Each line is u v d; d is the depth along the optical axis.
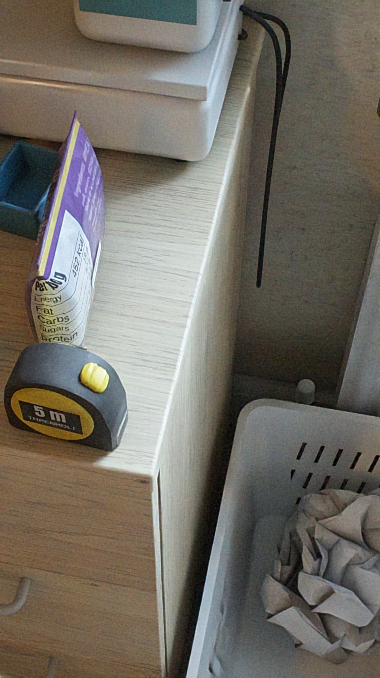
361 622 1.114
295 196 1.087
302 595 1.130
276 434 1.255
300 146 1.025
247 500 1.307
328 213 1.098
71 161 0.631
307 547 1.144
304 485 1.429
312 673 1.266
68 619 0.940
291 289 1.220
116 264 0.709
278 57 0.824
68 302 0.605
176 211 0.739
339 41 0.910
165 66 0.707
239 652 1.281
